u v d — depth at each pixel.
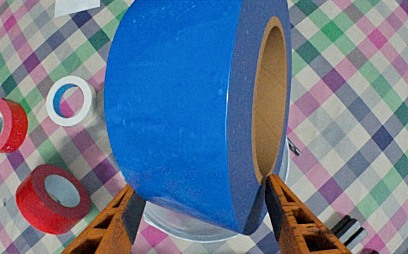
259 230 0.421
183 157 0.064
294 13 0.468
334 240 0.064
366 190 0.421
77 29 0.484
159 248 0.424
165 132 0.064
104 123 0.456
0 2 0.510
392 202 0.415
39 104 0.467
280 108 0.146
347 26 0.460
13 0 0.507
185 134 0.061
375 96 0.441
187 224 0.270
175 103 0.061
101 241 0.069
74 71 0.472
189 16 0.061
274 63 0.135
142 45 0.067
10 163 0.455
